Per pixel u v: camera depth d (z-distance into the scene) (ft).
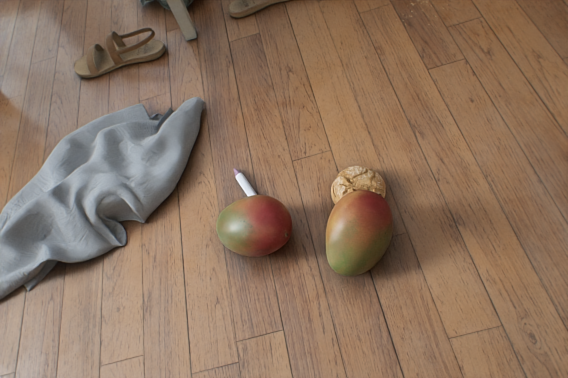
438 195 2.714
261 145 3.202
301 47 3.630
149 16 4.301
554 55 3.058
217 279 2.743
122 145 3.245
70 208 2.933
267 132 3.252
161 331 2.649
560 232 2.449
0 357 2.788
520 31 3.229
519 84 2.998
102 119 3.412
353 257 2.374
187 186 3.157
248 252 2.580
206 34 3.976
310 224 2.799
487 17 3.365
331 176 2.945
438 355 2.269
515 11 3.336
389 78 3.266
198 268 2.809
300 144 3.133
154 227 3.039
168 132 3.213
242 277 2.714
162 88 3.736
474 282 2.412
